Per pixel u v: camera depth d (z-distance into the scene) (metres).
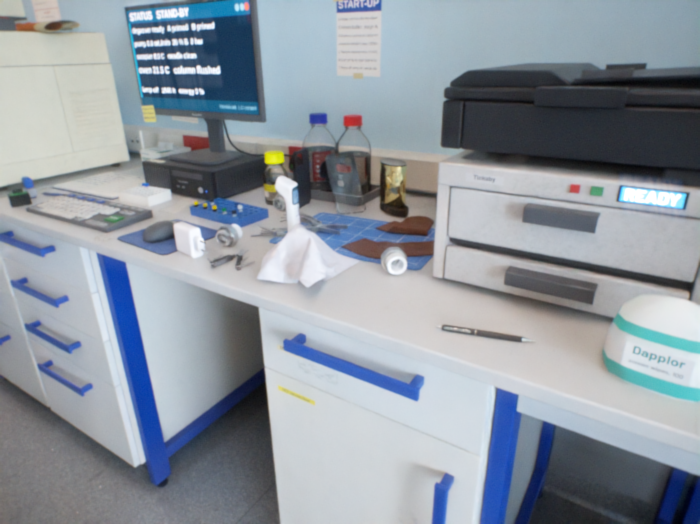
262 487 1.568
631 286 0.696
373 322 0.760
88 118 1.721
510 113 0.711
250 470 1.633
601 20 1.059
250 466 1.649
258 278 0.897
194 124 1.882
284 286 0.883
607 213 0.683
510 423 0.726
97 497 1.545
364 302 0.821
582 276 0.729
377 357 0.783
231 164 1.433
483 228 0.792
